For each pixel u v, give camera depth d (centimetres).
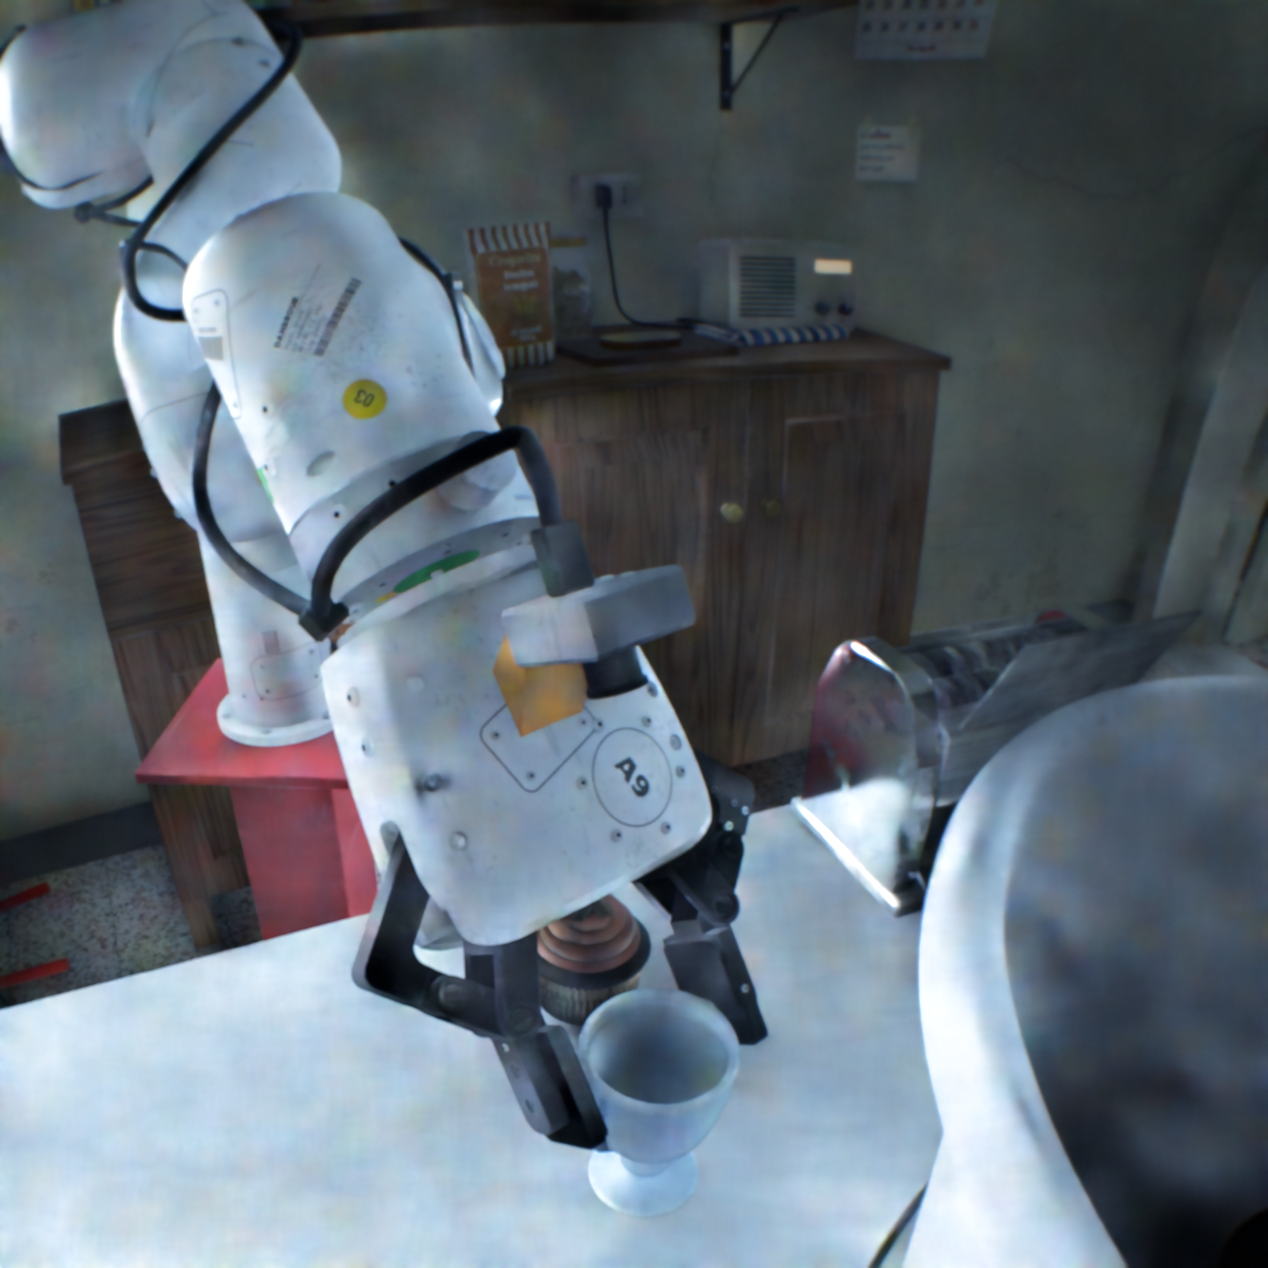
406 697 29.9
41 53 40.2
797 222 163.9
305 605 31.8
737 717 183.3
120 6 40.8
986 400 195.6
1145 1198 34.6
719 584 165.6
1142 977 29.0
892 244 169.6
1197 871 26.7
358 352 28.7
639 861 32.1
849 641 55.8
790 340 150.1
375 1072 54.7
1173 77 160.1
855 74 148.0
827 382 147.0
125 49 40.8
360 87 135.8
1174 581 226.3
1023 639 57.7
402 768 30.1
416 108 139.8
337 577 30.8
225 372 30.9
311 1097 53.9
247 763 92.8
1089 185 169.0
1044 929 25.6
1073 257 178.0
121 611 143.5
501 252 133.6
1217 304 186.4
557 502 25.5
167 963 184.5
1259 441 203.6
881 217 165.8
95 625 181.8
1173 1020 30.0
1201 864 26.5
